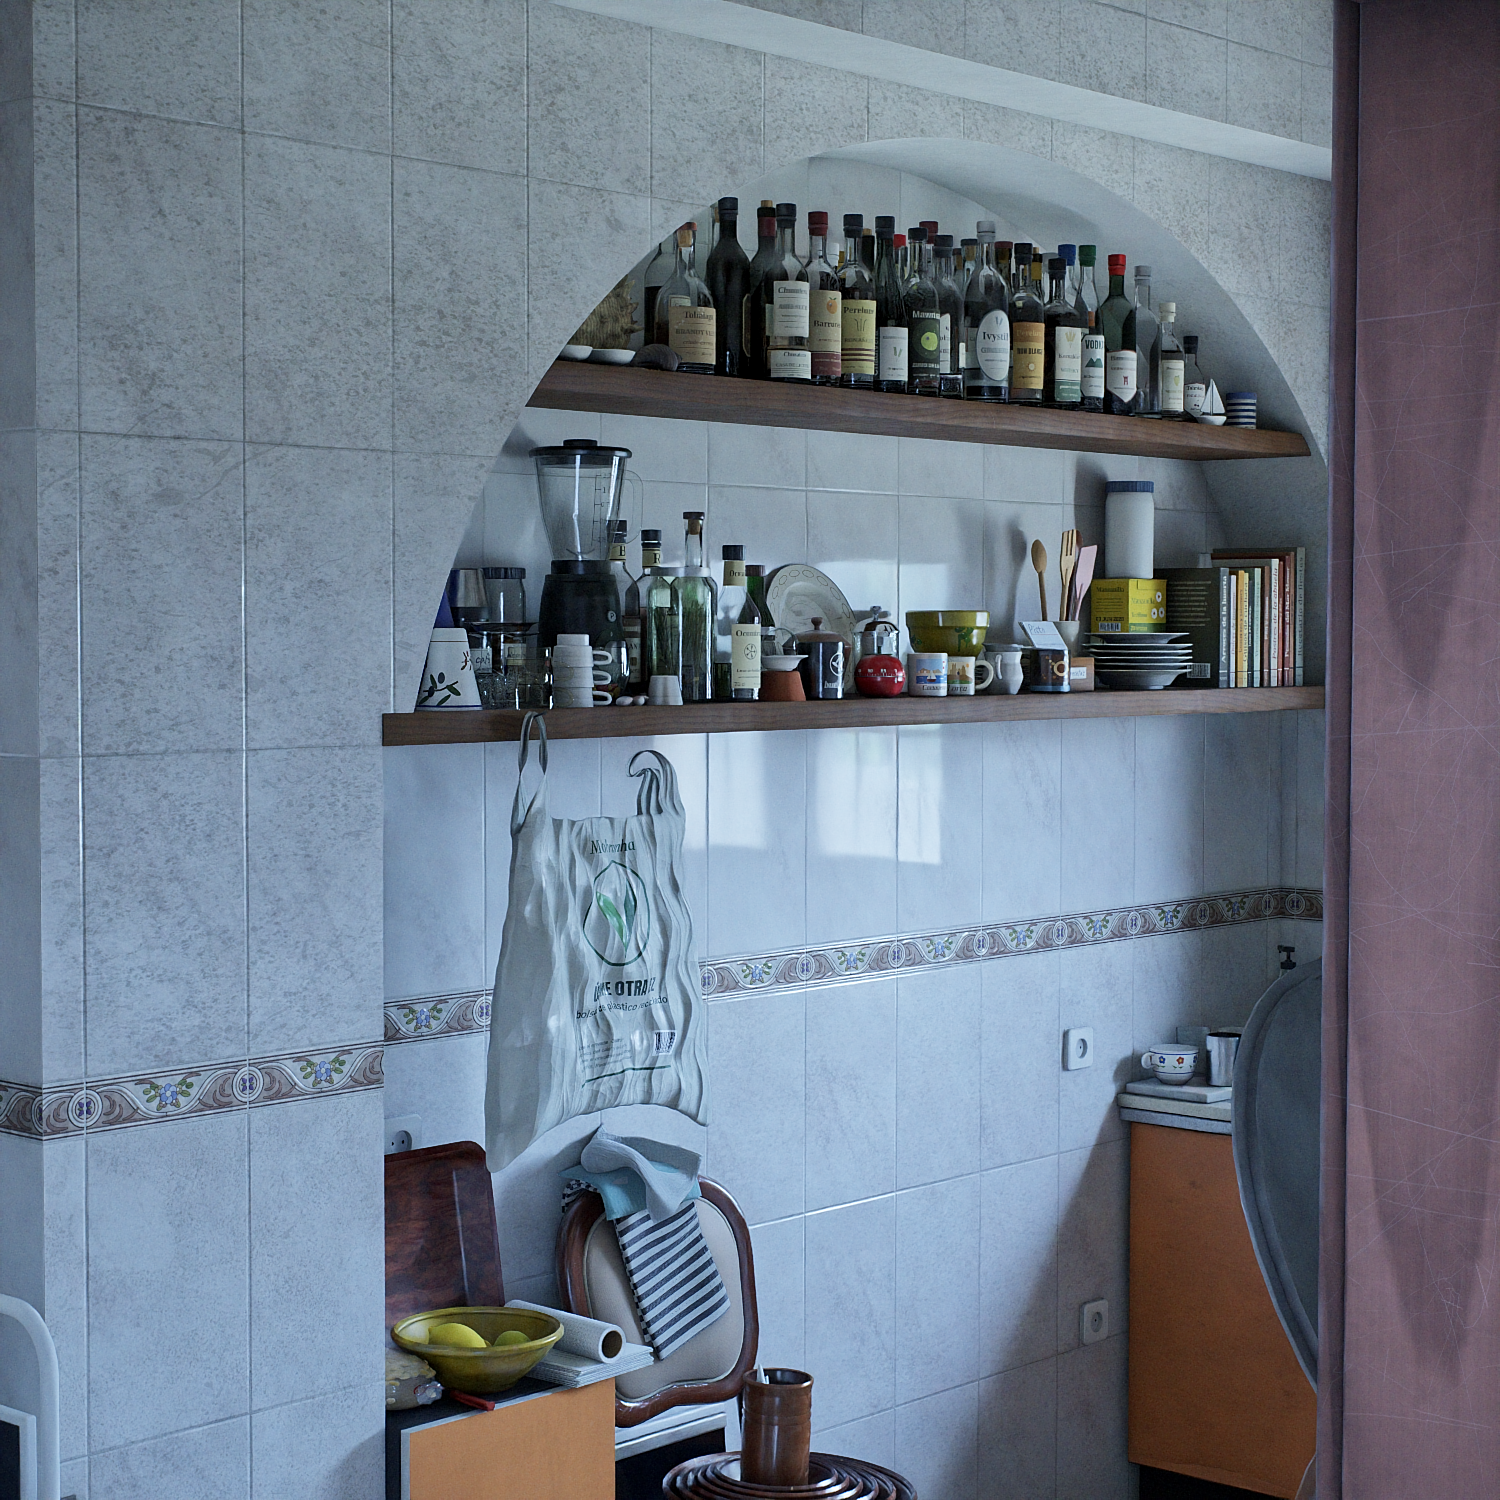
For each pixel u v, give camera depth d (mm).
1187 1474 5650
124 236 3518
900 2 4322
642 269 4618
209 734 3641
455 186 3923
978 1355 5396
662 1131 4721
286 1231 3762
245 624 3678
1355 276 820
